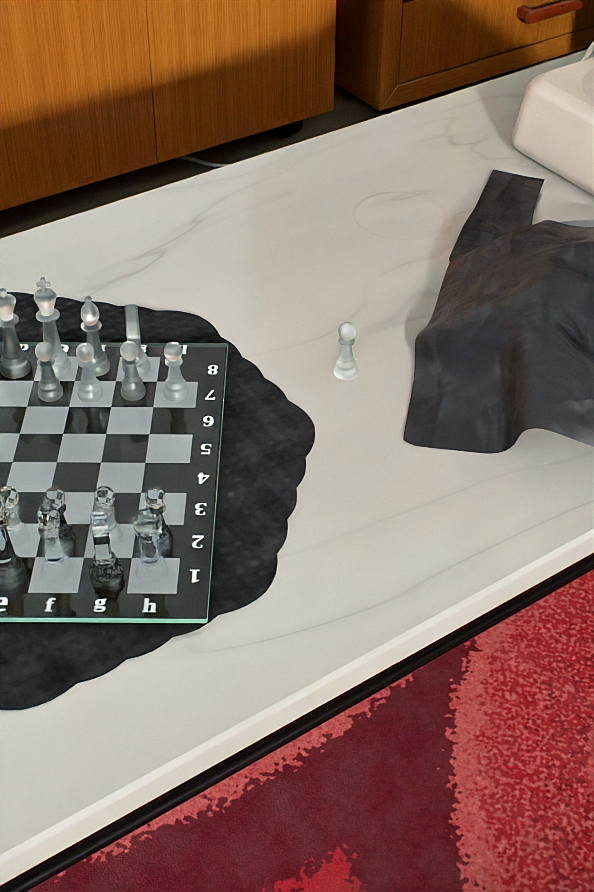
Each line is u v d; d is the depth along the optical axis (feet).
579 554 2.758
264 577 2.630
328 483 2.862
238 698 2.405
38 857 2.202
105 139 6.396
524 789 3.975
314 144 4.083
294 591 2.613
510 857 3.796
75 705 2.391
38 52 5.934
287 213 3.756
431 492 2.841
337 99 7.668
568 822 3.887
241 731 2.361
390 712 4.198
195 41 6.378
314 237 3.655
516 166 3.978
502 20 7.487
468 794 3.961
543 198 3.828
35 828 2.192
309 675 2.448
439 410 3.039
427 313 3.369
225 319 3.345
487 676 4.313
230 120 6.765
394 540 2.726
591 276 3.114
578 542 2.732
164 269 3.525
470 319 3.135
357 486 2.855
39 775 2.274
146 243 3.627
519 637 4.445
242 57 6.589
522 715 4.191
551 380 2.873
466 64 7.523
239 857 3.792
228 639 2.515
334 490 2.845
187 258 3.568
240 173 3.937
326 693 2.461
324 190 3.860
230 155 7.130
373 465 2.909
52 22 5.891
